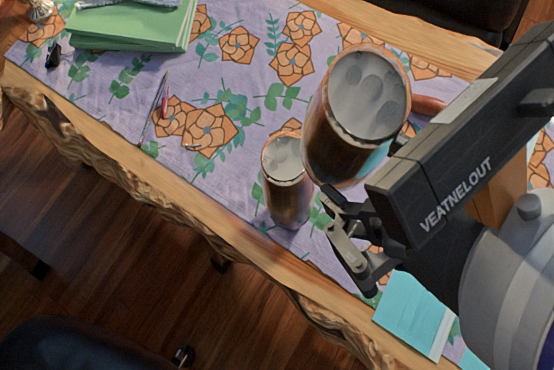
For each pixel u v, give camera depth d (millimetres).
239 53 847
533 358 211
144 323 1449
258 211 717
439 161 207
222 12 892
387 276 659
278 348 1384
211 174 750
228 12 891
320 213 706
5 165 1736
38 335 998
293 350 1378
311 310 654
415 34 832
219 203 730
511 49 237
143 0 855
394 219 211
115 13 863
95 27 853
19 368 962
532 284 215
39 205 1654
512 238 230
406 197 204
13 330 1013
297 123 775
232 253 735
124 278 1515
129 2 872
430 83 785
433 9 968
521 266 222
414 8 978
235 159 758
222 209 725
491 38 928
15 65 885
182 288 1484
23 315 1494
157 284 1497
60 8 935
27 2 881
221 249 740
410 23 843
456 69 793
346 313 644
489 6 886
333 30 850
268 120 783
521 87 216
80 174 1691
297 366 1359
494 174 217
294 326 1406
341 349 1367
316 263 675
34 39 906
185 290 1481
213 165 757
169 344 1417
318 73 813
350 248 333
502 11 887
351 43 834
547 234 222
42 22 923
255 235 703
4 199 1676
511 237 230
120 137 797
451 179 210
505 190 230
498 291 230
